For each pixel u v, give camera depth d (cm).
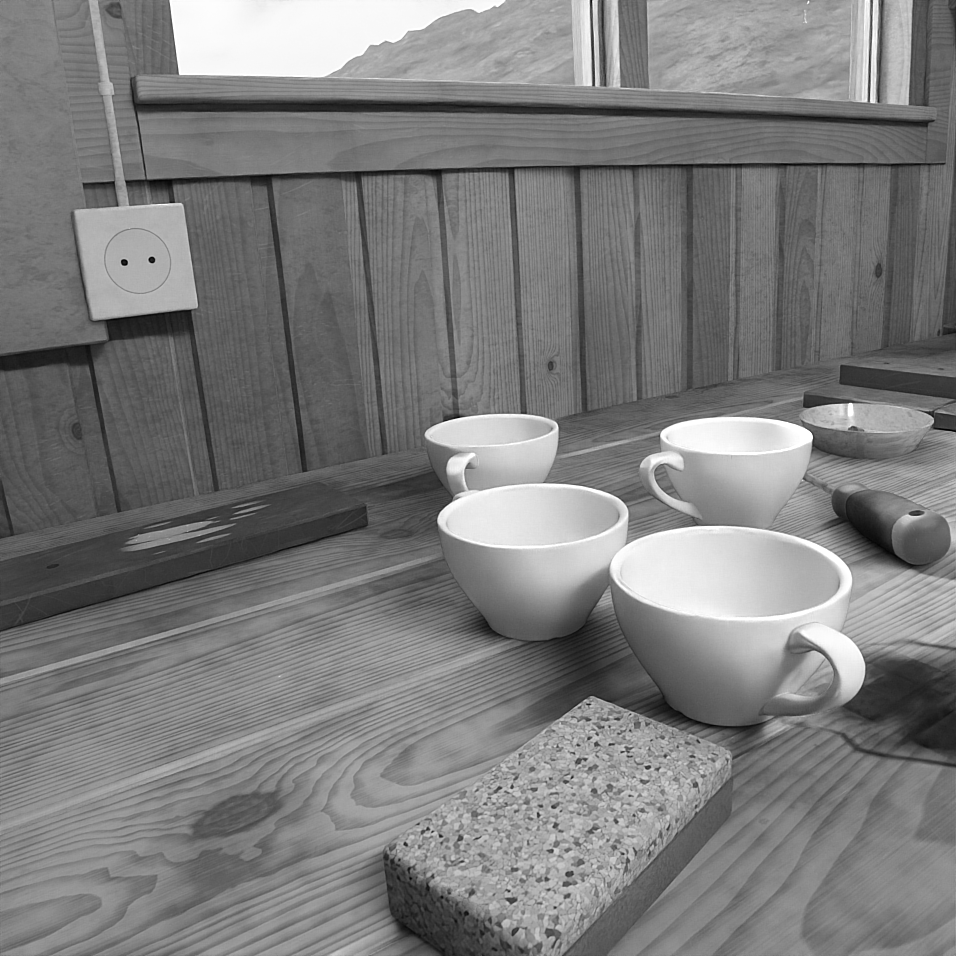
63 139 60.0
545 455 59.4
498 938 21.8
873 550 50.9
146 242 63.9
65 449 66.7
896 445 67.8
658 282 97.0
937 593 44.7
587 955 22.8
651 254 95.6
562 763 28.3
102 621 48.3
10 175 58.7
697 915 25.1
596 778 27.4
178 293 66.1
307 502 61.7
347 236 76.5
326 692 39.2
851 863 26.6
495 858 24.2
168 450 71.2
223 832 30.2
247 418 74.4
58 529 65.0
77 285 62.7
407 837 25.3
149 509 68.5
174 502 69.9
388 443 82.6
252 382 73.9
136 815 31.3
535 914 22.0
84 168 62.4
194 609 49.2
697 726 34.7
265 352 74.0
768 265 106.6
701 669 31.9
